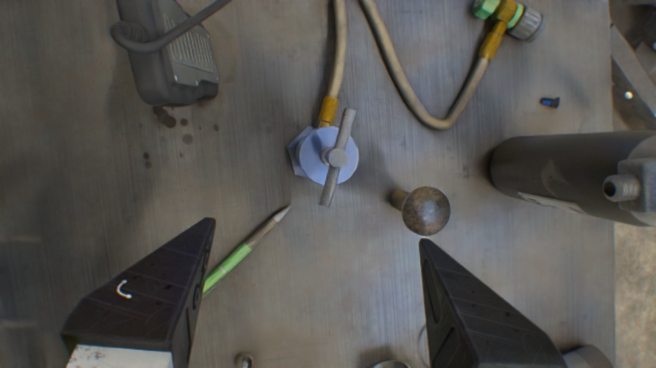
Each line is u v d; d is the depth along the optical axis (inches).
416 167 16.27
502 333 4.75
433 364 5.50
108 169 14.94
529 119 16.65
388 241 16.39
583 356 16.68
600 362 16.40
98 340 3.98
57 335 15.21
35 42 14.29
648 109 49.97
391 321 16.68
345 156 10.04
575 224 17.29
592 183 10.87
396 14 15.68
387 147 16.07
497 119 16.49
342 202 16.04
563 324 17.62
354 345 16.59
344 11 14.87
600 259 17.57
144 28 9.78
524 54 16.40
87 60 14.54
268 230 15.42
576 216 17.26
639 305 58.55
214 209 15.50
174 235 15.41
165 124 15.01
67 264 15.04
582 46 16.66
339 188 15.98
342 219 16.10
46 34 14.31
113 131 14.85
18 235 14.75
